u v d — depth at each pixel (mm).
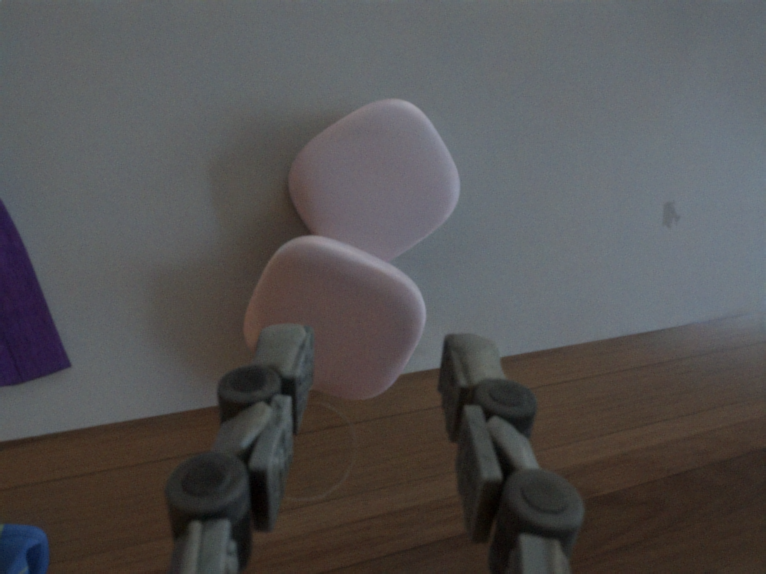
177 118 282
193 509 77
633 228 375
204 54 284
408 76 320
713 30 389
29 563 269
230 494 80
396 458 331
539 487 84
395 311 274
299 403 116
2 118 258
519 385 110
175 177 283
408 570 337
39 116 263
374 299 271
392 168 288
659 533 399
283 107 298
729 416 414
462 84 331
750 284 412
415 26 319
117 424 282
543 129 350
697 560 412
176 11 279
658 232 382
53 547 275
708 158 393
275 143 298
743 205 406
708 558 415
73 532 278
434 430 338
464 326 339
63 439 274
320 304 270
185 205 285
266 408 99
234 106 290
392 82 317
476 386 110
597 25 358
